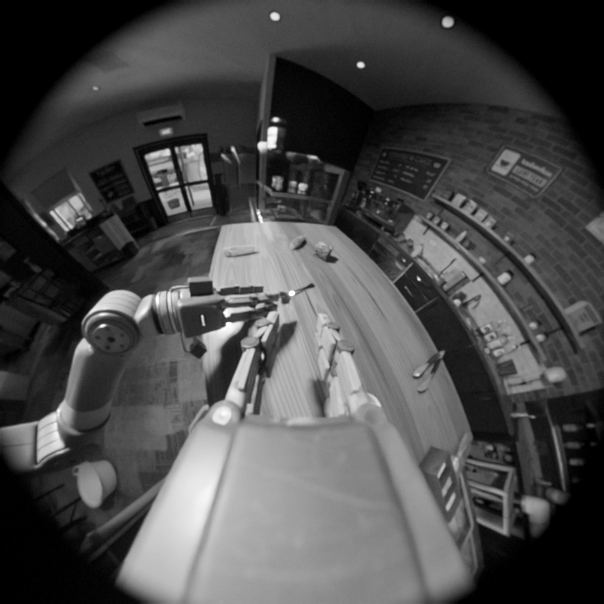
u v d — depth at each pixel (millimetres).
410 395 223
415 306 1098
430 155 545
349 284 415
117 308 57
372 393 222
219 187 2188
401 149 785
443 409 195
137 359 677
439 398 217
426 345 330
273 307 239
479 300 653
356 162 1558
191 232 2088
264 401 188
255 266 379
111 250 1032
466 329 582
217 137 1206
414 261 988
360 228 1580
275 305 245
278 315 141
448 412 188
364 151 1291
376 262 1504
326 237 620
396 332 335
